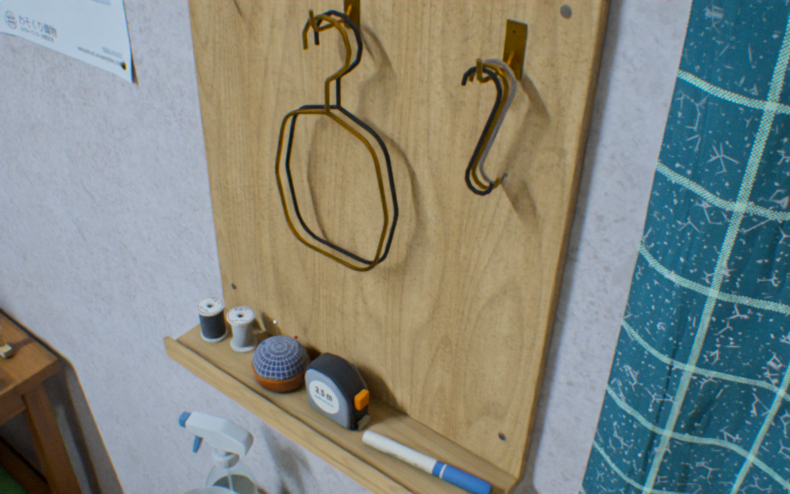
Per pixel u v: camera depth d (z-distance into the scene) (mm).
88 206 1120
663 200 387
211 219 932
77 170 1092
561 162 576
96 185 1076
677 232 384
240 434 982
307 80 702
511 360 702
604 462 491
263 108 756
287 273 856
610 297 624
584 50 524
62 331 1416
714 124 347
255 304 925
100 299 1241
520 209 620
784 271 366
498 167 614
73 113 1027
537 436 751
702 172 361
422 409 817
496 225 642
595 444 498
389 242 702
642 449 455
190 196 938
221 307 903
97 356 1362
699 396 420
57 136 1085
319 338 874
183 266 1024
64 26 943
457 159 636
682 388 421
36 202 1231
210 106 807
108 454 1573
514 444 752
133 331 1217
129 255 1108
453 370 758
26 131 1141
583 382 683
